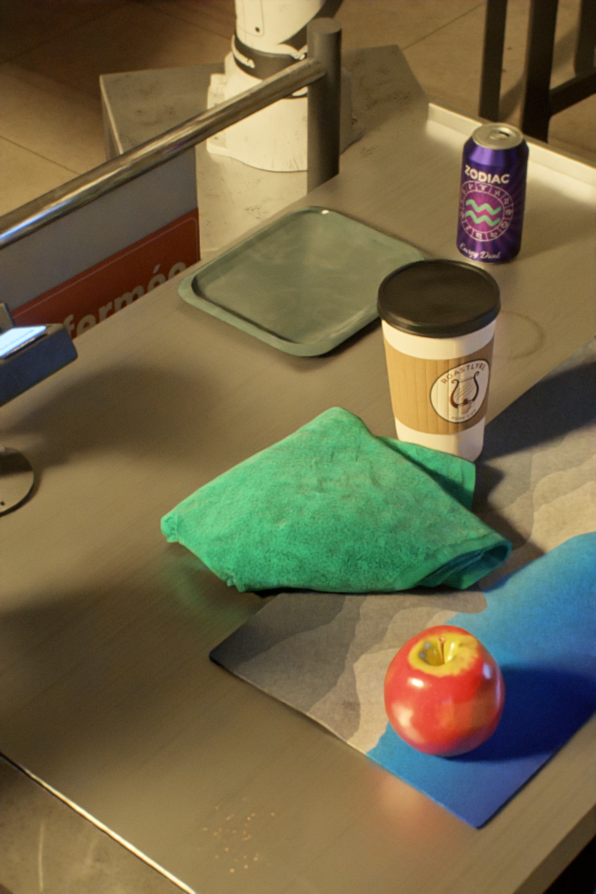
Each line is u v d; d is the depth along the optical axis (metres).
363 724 1.211
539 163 1.783
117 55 3.793
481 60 3.778
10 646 1.271
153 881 1.116
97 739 1.205
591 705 1.223
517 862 1.127
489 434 1.450
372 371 1.520
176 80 2.224
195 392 1.497
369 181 1.757
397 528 1.298
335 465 1.358
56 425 1.463
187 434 1.454
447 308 1.340
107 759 1.191
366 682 1.239
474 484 1.399
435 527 1.308
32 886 1.112
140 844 1.137
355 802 1.164
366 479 1.343
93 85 3.691
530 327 1.570
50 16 3.932
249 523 1.308
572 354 1.534
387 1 3.992
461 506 1.337
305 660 1.256
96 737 1.206
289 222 1.684
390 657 1.257
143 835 1.143
